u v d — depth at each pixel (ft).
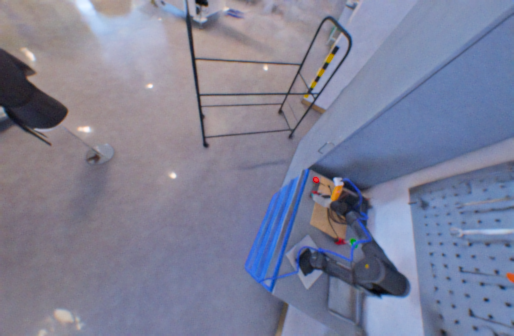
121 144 5.560
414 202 2.313
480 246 1.602
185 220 4.820
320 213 2.977
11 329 3.224
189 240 4.592
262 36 11.694
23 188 4.387
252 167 6.185
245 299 4.207
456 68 1.596
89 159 5.078
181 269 4.237
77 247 4.027
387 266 1.332
